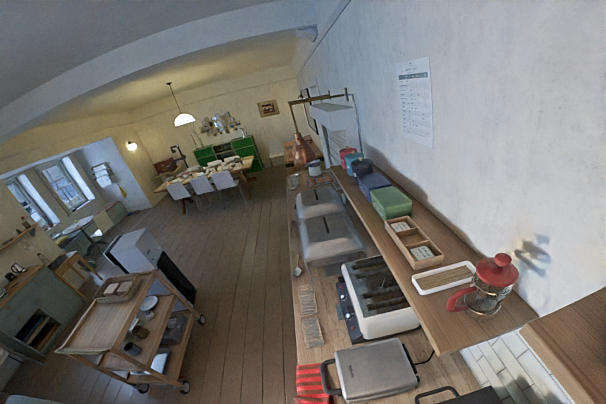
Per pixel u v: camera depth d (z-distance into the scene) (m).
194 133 5.539
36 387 1.413
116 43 1.260
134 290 1.429
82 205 4.442
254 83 5.049
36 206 3.402
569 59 0.212
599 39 0.164
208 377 1.556
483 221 0.525
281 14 1.398
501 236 0.469
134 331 1.385
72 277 2.815
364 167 1.032
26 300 1.776
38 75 1.171
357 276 0.986
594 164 0.232
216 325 2.037
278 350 1.724
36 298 1.895
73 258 2.596
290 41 2.681
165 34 1.362
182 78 3.398
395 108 0.825
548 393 0.331
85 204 4.474
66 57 1.127
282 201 4.225
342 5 0.869
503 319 0.394
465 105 0.464
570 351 0.162
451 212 0.667
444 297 0.483
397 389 0.597
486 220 0.512
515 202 0.407
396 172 1.027
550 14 0.203
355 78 1.138
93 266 3.286
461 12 0.347
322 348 0.884
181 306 2.219
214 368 1.628
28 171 3.202
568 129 0.256
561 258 0.317
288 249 2.937
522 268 0.417
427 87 0.576
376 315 0.776
